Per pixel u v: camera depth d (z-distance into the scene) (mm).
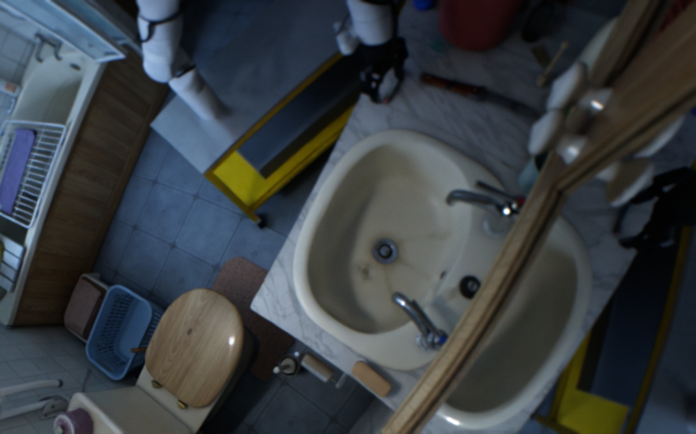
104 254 2020
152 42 464
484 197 330
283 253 688
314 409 1468
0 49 1209
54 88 1504
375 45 305
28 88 1433
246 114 769
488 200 327
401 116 427
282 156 1045
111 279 2030
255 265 1477
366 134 489
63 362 1856
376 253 659
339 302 739
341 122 898
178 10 347
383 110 445
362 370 614
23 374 1597
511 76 247
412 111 408
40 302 1981
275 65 659
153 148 1632
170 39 449
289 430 1565
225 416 1768
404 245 610
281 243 1383
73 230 1784
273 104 712
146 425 1303
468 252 432
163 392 1490
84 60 1184
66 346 2038
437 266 558
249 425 1693
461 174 392
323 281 742
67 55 1206
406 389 587
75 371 1828
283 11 565
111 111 1368
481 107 313
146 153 1667
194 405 1351
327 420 1438
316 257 692
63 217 1675
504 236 373
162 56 523
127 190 1807
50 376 1682
